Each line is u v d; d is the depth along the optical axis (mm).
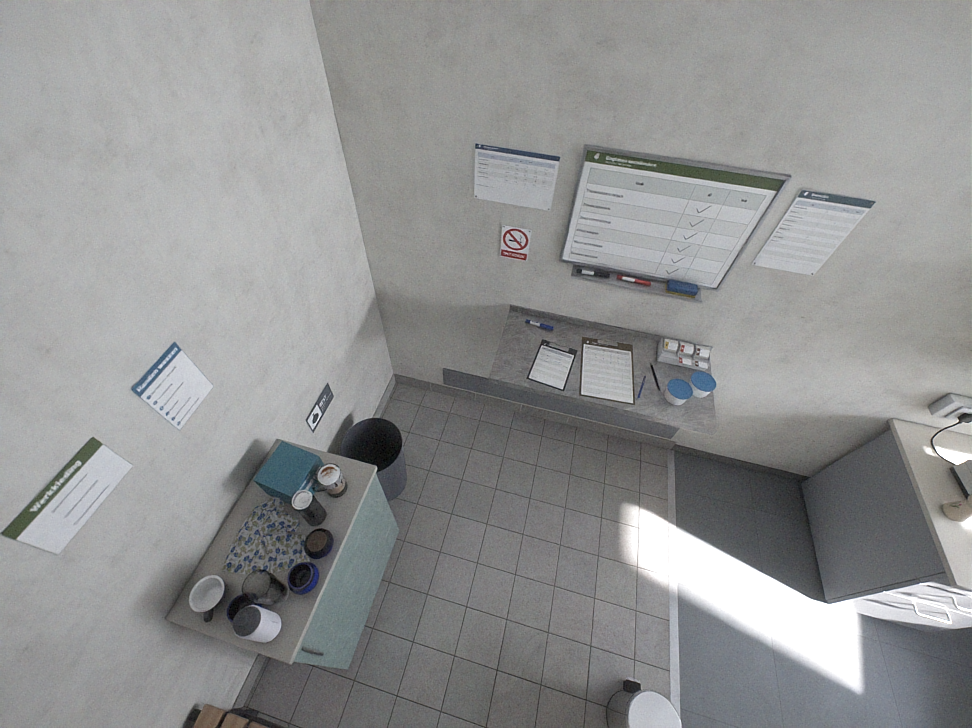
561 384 1769
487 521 2313
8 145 682
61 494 882
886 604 1891
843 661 1963
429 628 2000
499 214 1661
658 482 2472
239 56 1074
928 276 1411
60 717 994
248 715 1673
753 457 2446
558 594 2102
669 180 1381
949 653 1992
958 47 994
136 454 1037
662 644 1985
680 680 1904
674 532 2298
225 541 1381
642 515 2352
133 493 1053
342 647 1677
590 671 1915
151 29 855
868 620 2067
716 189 1364
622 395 1743
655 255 1603
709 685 1895
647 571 2177
